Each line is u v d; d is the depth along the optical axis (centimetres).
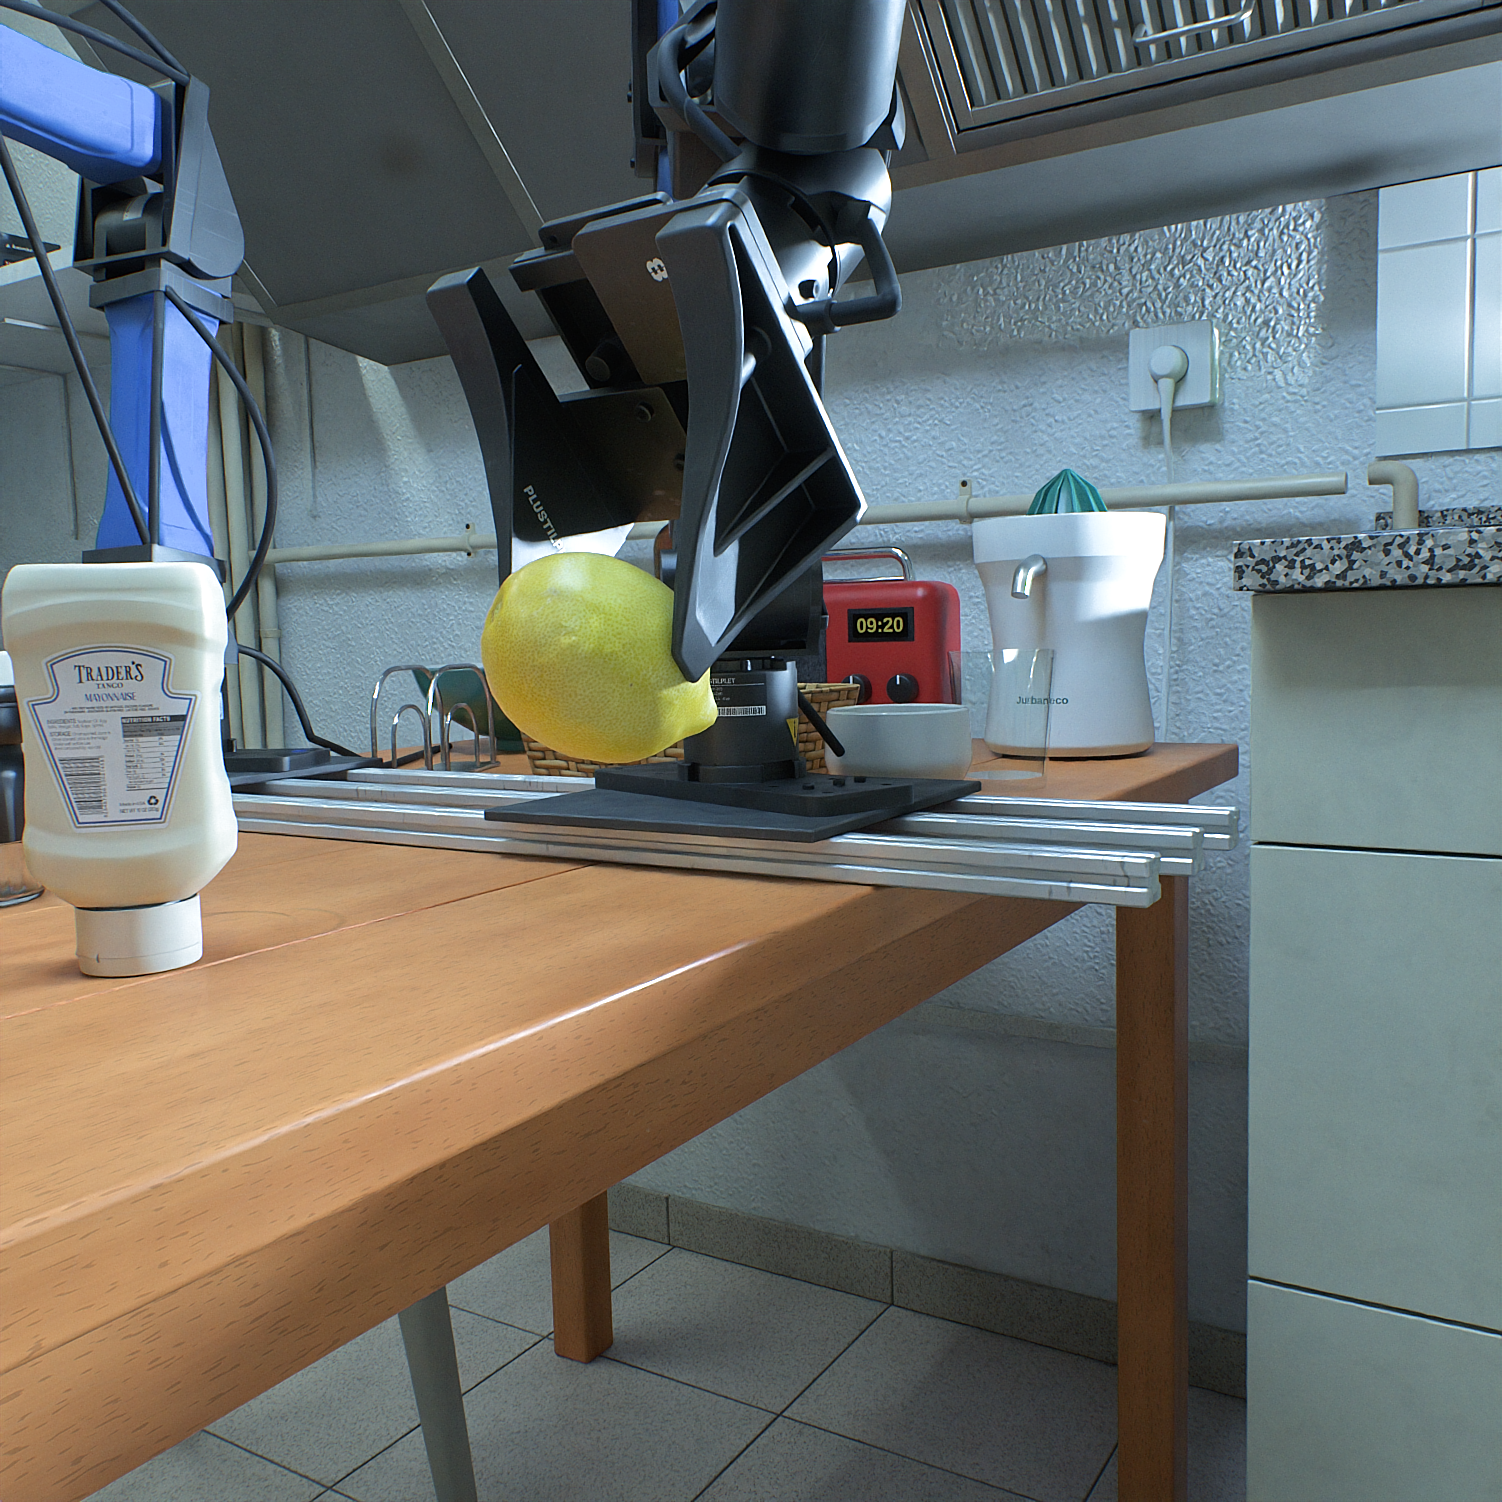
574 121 142.8
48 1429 32.9
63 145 87.7
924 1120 166.2
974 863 57.6
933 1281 166.4
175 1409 35.8
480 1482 137.1
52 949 52.6
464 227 159.6
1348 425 133.7
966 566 156.4
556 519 43.4
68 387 244.9
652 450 43.9
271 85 153.7
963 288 153.4
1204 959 146.2
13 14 243.1
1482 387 126.8
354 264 170.9
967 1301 164.2
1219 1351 148.3
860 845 60.5
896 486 160.1
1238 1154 146.2
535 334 184.7
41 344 220.7
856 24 39.2
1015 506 146.8
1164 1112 118.8
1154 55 116.9
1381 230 130.0
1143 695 111.8
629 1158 52.6
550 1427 146.2
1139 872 53.9
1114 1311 154.3
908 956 73.7
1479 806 79.2
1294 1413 88.3
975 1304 163.6
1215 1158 147.6
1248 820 142.4
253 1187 32.4
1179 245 140.6
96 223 94.7
